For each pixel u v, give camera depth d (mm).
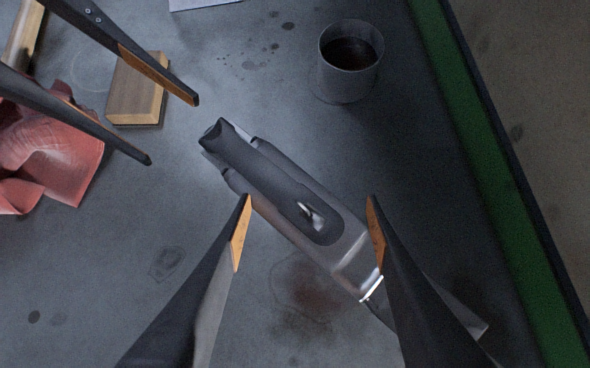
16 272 353
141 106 390
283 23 455
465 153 377
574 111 210
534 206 305
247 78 426
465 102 360
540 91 234
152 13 470
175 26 460
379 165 379
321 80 400
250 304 334
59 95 374
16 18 444
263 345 321
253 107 411
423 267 340
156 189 379
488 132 329
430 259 342
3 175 381
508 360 309
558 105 221
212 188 377
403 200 364
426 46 425
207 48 445
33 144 362
